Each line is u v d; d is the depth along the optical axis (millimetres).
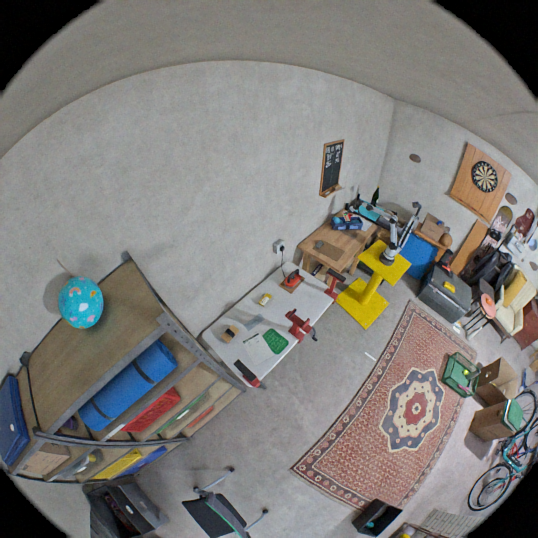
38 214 333
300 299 1574
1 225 202
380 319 2206
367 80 797
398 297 2373
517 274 1274
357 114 1340
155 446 1049
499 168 1051
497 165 1057
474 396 1307
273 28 188
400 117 1863
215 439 1505
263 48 350
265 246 1487
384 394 1652
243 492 1141
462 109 416
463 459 817
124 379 594
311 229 1911
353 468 1214
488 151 1087
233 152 833
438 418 1318
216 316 1503
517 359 1277
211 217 975
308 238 1891
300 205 1529
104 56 102
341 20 113
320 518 879
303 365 1960
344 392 1739
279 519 916
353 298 2405
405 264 1727
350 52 303
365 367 1874
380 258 1752
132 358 501
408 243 2399
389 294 2414
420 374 1703
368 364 1890
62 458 323
